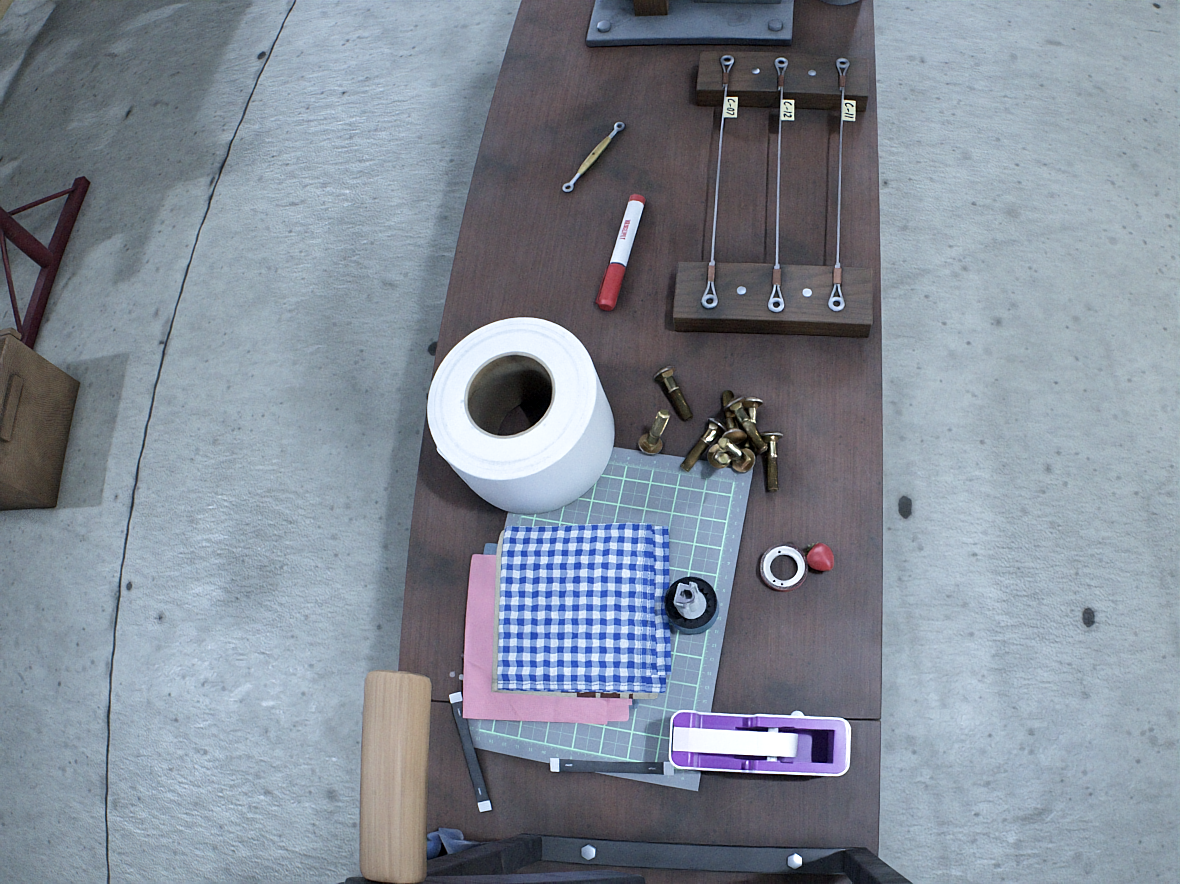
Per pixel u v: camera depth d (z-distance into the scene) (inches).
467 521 34.16
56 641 59.89
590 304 36.15
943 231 70.10
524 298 36.11
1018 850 60.95
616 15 38.78
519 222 36.84
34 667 59.27
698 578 32.56
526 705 32.49
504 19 73.44
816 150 38.15
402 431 64.85
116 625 60.58
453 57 72.31
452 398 30.68
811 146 38.18
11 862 55.51
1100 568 65.18
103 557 61.60
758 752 29.88
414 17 73.43
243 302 66.56
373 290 67.10
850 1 40.02
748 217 37.27
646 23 38.71
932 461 66.15
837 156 38.13
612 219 37.01
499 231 36.72
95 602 60.82
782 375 35.87
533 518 34.15
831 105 38.29
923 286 68.98
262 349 65.76
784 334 36.23
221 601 61.56
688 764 29.56
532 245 36.62
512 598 32.80
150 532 62.27
